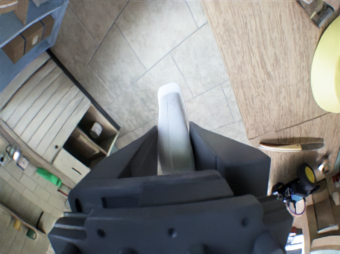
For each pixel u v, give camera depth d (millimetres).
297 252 2432
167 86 184
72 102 1383
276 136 292
